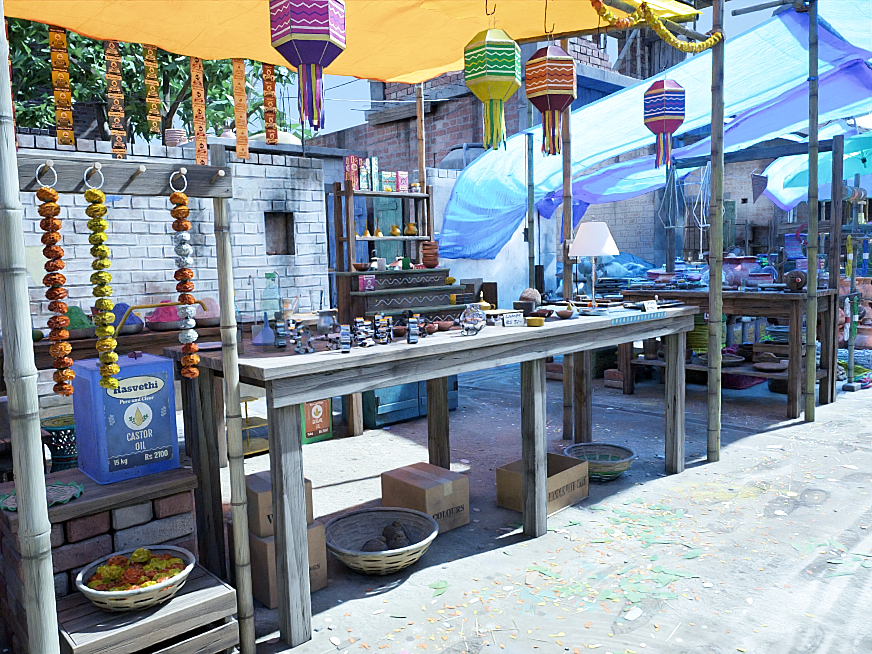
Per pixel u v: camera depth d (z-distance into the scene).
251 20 3.220
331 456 3.889
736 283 7.029
